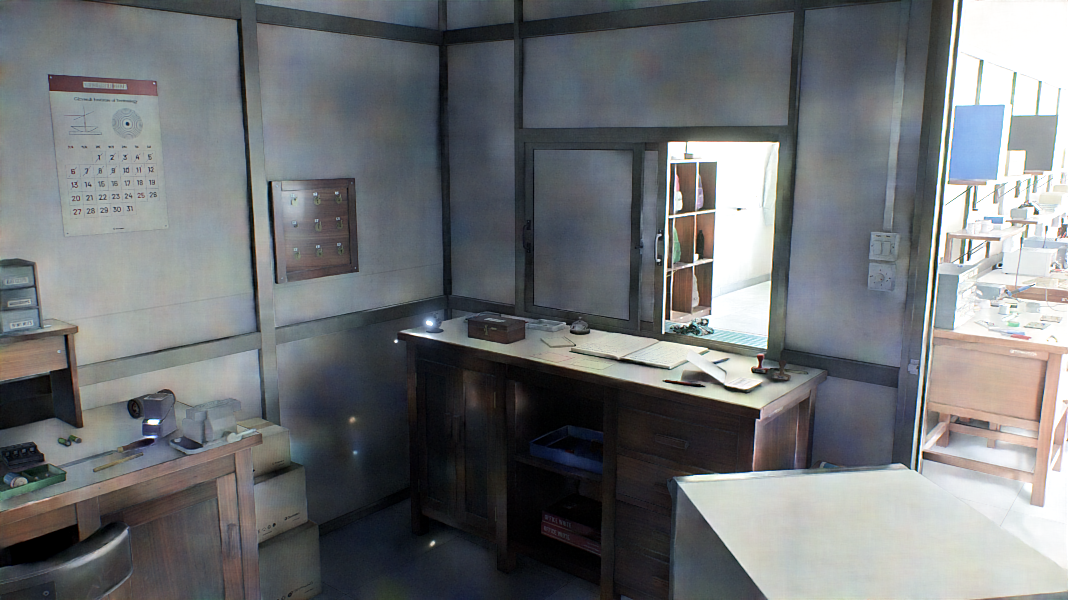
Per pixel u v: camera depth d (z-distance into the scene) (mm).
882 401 2769
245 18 2988
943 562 1592
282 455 2990
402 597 3075
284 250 3238
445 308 3973
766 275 10085
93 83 2635
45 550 2430
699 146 8373
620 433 2796
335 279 3474
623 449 2798
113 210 2731
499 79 3608
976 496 3970
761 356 2783
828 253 2810
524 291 3669
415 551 3421
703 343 3136
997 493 4004
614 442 2815
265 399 3249
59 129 2574
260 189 3119
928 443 4294
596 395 2841
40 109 2528
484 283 3844
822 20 2710
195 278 2987
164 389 2716
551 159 3476
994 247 4340
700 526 1807
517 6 3455
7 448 2282
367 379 3678
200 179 2956
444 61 3774
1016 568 1570
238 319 3142
